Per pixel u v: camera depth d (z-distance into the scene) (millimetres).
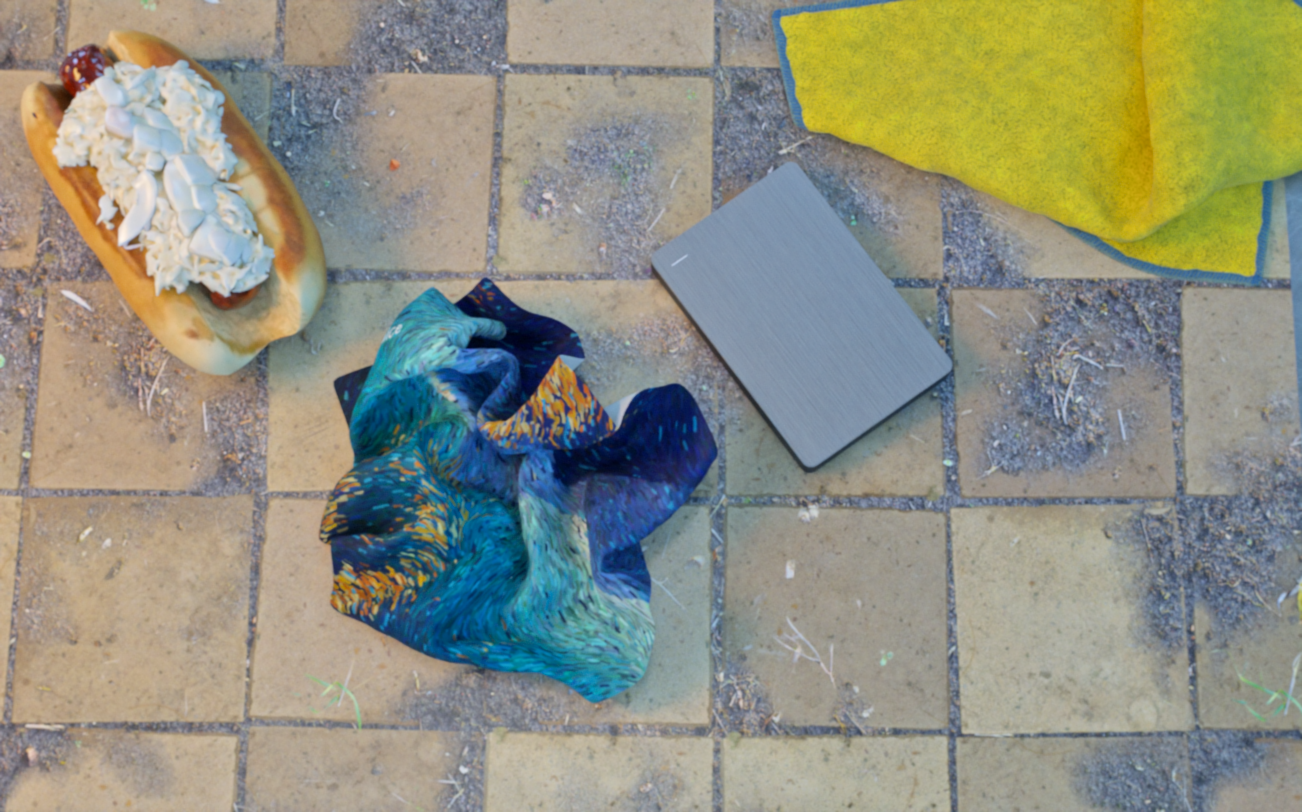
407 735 981
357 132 1051
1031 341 1026
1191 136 1016
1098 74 1049
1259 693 987
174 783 976
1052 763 979
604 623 986
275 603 996
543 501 998
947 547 1003
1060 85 1046
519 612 986
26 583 998
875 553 1002
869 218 1041
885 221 1041
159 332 986
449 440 989
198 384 1020
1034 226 1040
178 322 978
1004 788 976
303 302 987
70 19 1065
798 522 1005
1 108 1053
